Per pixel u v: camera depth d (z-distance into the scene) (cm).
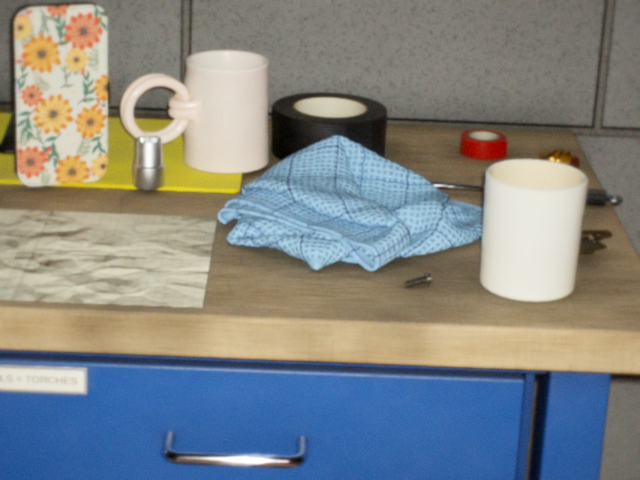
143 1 173.6
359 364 133.4
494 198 129.5
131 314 125.4
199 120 156.4
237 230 139.9
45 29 146.9
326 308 127.8
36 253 136.1
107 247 138.2
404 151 168.4
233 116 155.7
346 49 175.4
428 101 177.4
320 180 146.8
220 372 133.4
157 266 134.5
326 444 135.6
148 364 133.3
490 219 130.5
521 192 127.5
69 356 134.1
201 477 136.7
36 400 134.2
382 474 136.6
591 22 174.5
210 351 126.4
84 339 126.0
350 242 136.2
